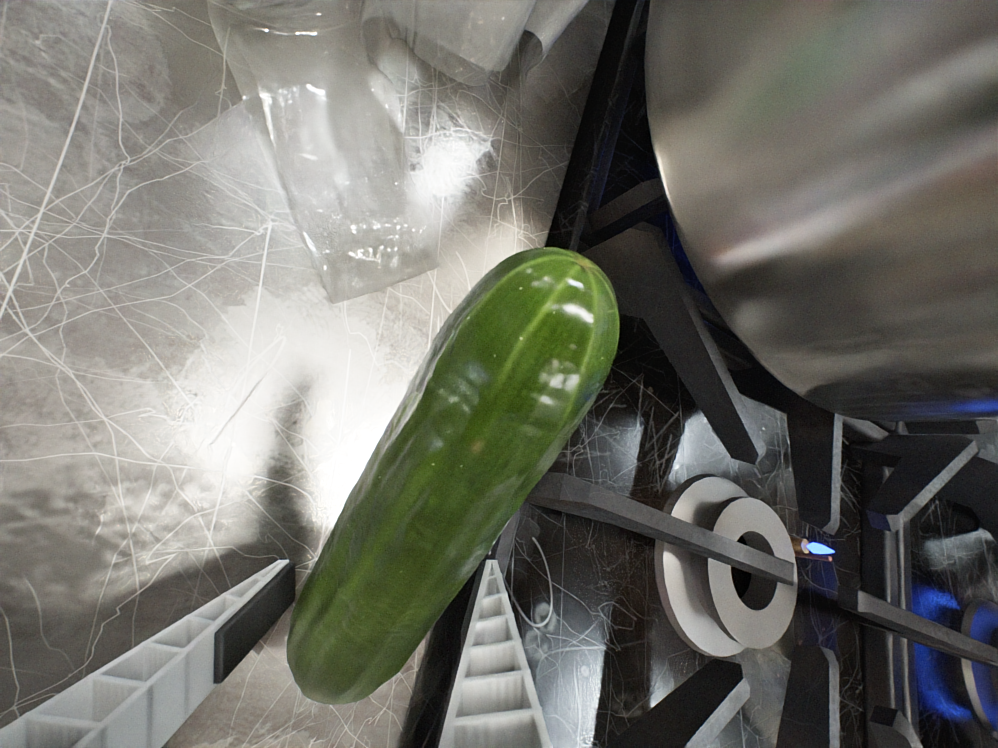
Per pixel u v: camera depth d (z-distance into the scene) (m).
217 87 0.221
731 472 0.398
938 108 0.179
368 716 0.214
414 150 0.265
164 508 0.190
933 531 0.536
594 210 0.338
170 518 0.190
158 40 0.214
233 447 0.203
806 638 0.409
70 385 0.182
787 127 0.213
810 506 0.328
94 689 0.108
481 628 0.120
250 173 0.222
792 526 0.425
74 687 0.106
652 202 0.305
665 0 0.267
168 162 0.208
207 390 0.201
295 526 0.209
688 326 0.286
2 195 0.182
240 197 0.218
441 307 0.258
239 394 0.206
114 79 0.204
